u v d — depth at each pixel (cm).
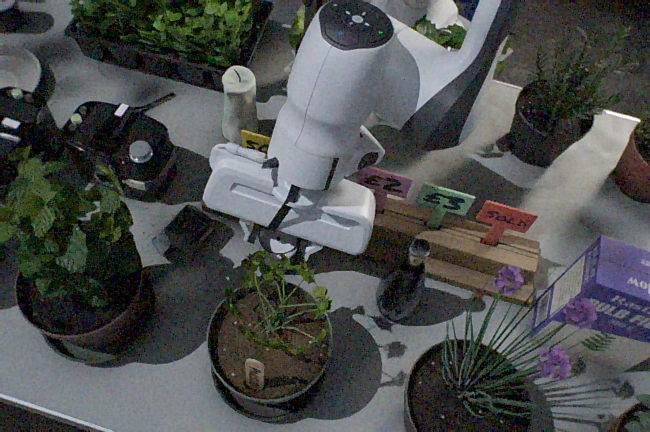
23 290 65.0
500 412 57.2
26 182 58.5
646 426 58.7
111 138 74.5
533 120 85.6
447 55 60.3
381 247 79.9
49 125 79.8
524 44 205.3
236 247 79.9
